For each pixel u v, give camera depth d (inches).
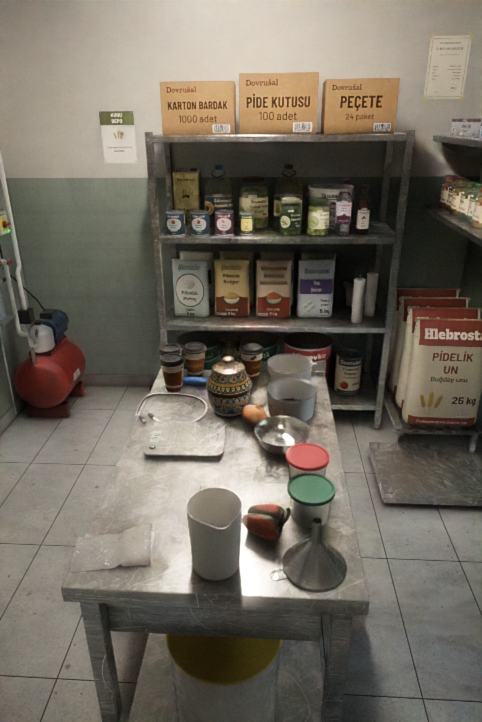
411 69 111.50
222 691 47.58
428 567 86.71
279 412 61.78
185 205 117.42
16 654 73.25
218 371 61.30
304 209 124.79
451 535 93.30
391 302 112.14
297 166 120.91
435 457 109.37
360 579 41.05
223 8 109.04
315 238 107.66
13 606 80.50
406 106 114.45
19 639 75.36
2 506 101.47
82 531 95.07
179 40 111.93
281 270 116.94
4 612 79.56
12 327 130.58
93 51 113.78
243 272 117.26
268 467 54.36
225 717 49.31
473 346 106.20
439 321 106.86
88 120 119.60
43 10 111.18
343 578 40.76
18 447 119.79
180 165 122.40
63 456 116.41
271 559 43.00
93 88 116.80
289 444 57.89
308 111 100.38
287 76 98.15
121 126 119.51
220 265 117.64
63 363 127.78
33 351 122.13
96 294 136.93
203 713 49.64
